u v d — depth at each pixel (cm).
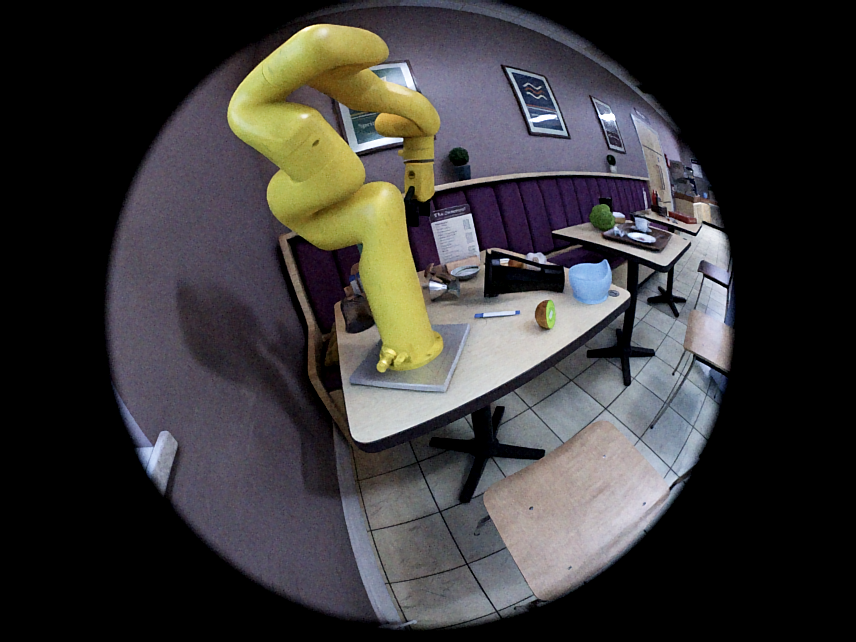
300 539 36.4
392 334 45.5
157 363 22.3
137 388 14.6
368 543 66.7
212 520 16.0
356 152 127.2
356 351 60.1
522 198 155.3
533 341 46.4
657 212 126.9
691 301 119.7
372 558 58.7
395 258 40.6
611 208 101.0
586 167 176.3
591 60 124.7
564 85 139.1
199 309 42.4
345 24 77.4
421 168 55.7
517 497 42.8
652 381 91.0
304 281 133.4
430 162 56.5
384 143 130.7
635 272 94.5
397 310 43.5
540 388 126.5
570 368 130.8
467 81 125.8
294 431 73.6
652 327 125.6
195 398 31.2
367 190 36.5
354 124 120.8
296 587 18.4
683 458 39.3
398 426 36.8
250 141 19.5
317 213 39.7
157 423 16.7
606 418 90.5
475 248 92.3
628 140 182.3
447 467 100.4
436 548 63.0
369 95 31.4
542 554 25.9
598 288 47.6
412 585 46.3
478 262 91.7
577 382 119.4
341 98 30.3
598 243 85.9
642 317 139.8
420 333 46.5
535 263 60.5
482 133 144.5
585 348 140.1
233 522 20.8
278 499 41.3
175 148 25.9
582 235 99.9
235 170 74.3
